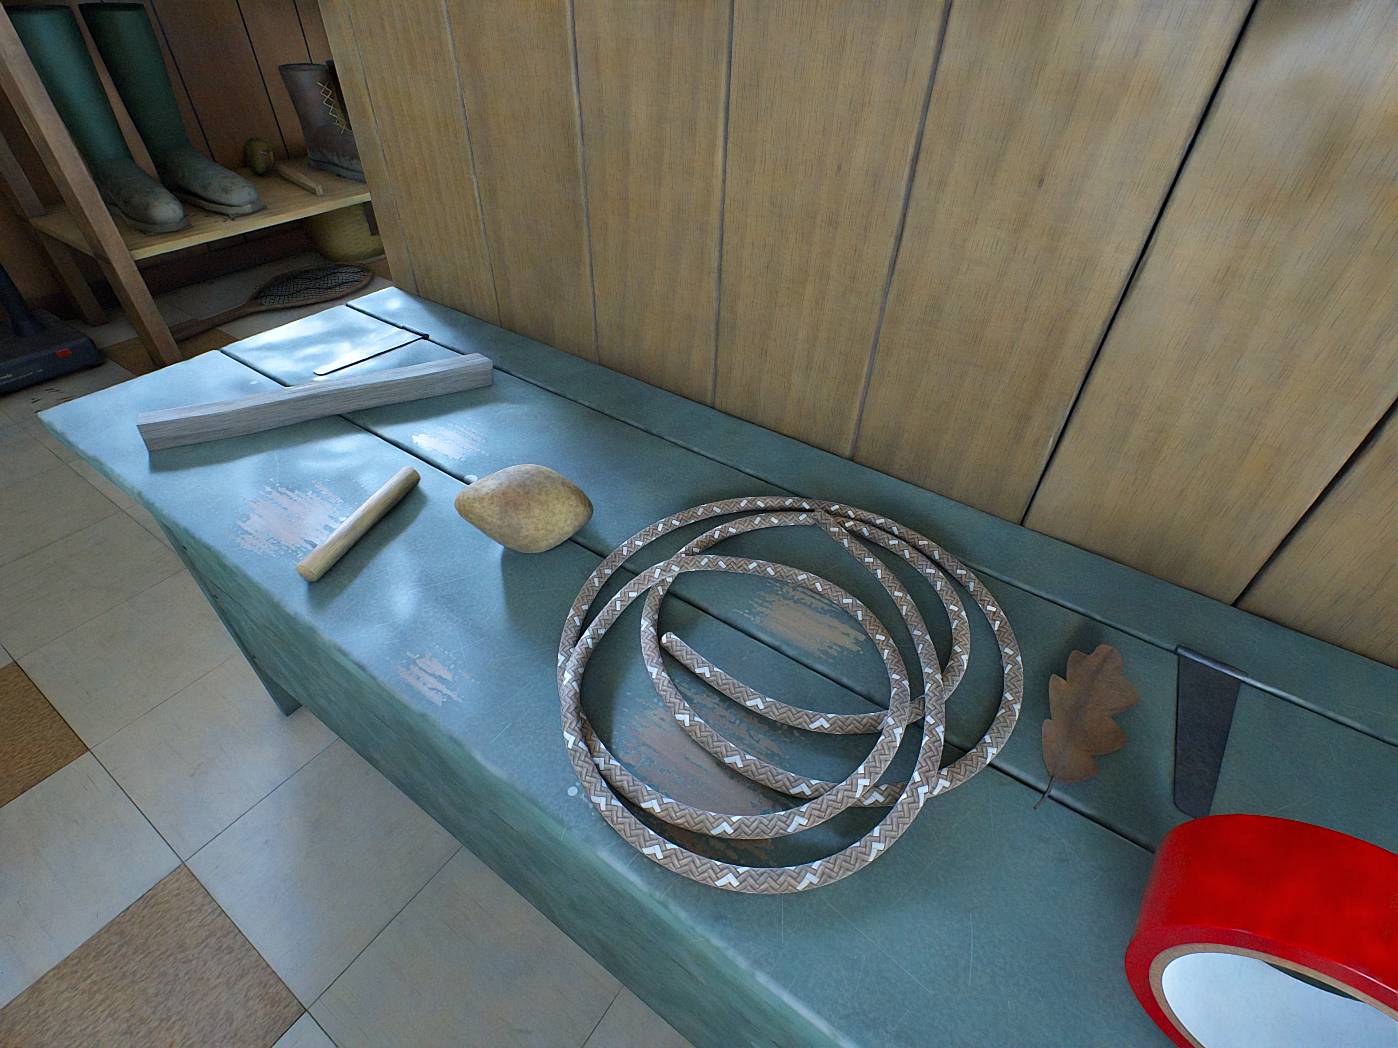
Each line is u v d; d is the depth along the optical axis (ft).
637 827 0.997
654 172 1.687
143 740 2.727
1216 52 1.017
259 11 5.846
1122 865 1.005
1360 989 0.629
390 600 1.368
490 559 1.465
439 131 2.035
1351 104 0.968
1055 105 1.160
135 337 5.388
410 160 2.178
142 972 2.123
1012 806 1.070
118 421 1.836
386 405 1.932
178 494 1.607
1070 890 0.976
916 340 1.523
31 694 2.876
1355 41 0.936
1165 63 1.054
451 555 1.472
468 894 2.318
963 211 1.329
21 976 2.106
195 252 6.145
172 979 2.110
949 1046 0.833
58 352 4.761
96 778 2.600
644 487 1.672
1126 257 1.216
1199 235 1.142
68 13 4.344
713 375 1.938
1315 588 1.324
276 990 2.095
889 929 0.931
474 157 2.010
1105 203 1.192
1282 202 1.063
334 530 1.454
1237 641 1.341
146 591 3.337
